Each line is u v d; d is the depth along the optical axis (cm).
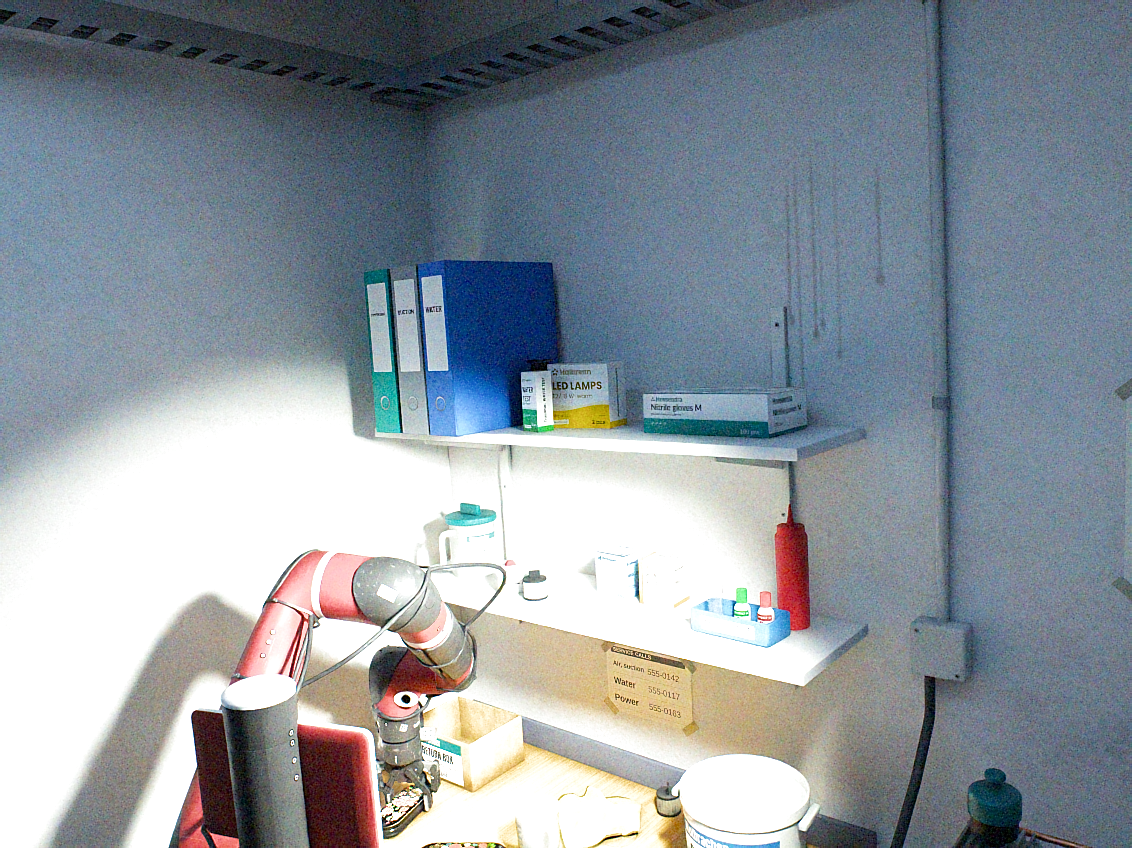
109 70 146.5
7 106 134.7
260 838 95.0
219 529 164.2
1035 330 122.5
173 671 157.8
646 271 164.8
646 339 166.7
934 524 135.2
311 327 178.5
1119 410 116.8
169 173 155.1
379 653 165.0
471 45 165.3
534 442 153.0
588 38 154.0
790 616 141.3
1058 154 117.9
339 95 182.1
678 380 163.1
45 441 140.5
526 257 184.2
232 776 95.7
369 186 188.7
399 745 166.1
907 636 140.1
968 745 135.6
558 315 180.3
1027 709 129.2
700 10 147.3
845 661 147.8
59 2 128.2
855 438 136.3
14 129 135.6
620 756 180.3
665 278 162.2
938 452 131.2
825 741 152.0
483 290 162.5
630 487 173.5
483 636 207.8
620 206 166.8
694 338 159.7
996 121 122.4
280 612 127.6
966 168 125.9
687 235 158.0
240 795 95.0
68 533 143.5
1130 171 112.6
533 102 177.8
